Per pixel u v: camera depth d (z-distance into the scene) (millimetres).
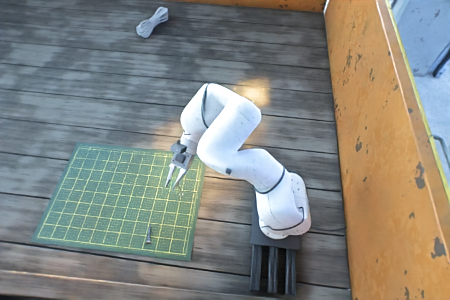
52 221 1095
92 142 1299
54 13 1849
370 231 883
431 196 619
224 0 1881
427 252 609
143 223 1092
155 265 1012
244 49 1653
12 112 1395
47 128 1342
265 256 1028
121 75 1536
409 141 724
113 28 1762
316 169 1223
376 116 931
